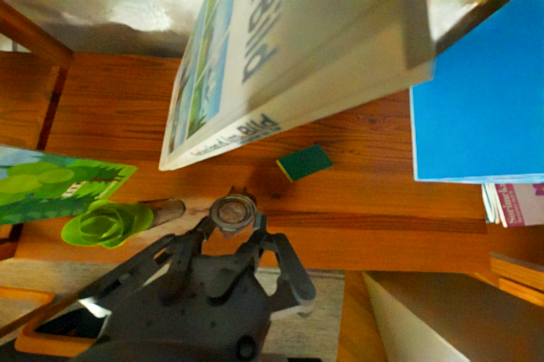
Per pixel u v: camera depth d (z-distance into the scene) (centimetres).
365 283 83.2
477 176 18.4
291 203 24.6
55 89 26.8
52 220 22.8
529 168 14.8
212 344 5.8
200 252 12.6
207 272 9.1
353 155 26.2
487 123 17.9
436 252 24.5
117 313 6.9
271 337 77.7
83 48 34.1
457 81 21.1
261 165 25.2
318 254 23.7
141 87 26.2
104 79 26.1
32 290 75.5
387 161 26.3
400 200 25.4
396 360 71.7
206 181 24.5
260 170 25.1
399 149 26.7
